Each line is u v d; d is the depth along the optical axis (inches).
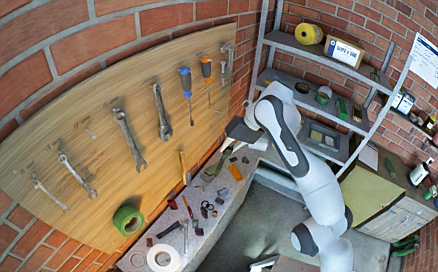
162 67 19.29
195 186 40.30
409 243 37.01
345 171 49.39
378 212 45.53
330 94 46.79
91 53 12.27
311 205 16.14
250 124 26.19
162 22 17.56
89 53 12.10
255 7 35.32
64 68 10.57
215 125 39.54
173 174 31.60
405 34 26.42
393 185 36.63
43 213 10.42
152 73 18.37
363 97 45.31
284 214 67.21
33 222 10.02
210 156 48.44
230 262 52.81
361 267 43.03
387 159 43.09
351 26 36.56
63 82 10.98
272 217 66.43
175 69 21.33
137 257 27.01
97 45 12.43
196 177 42.49
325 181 15.85
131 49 15.86
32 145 8.92
